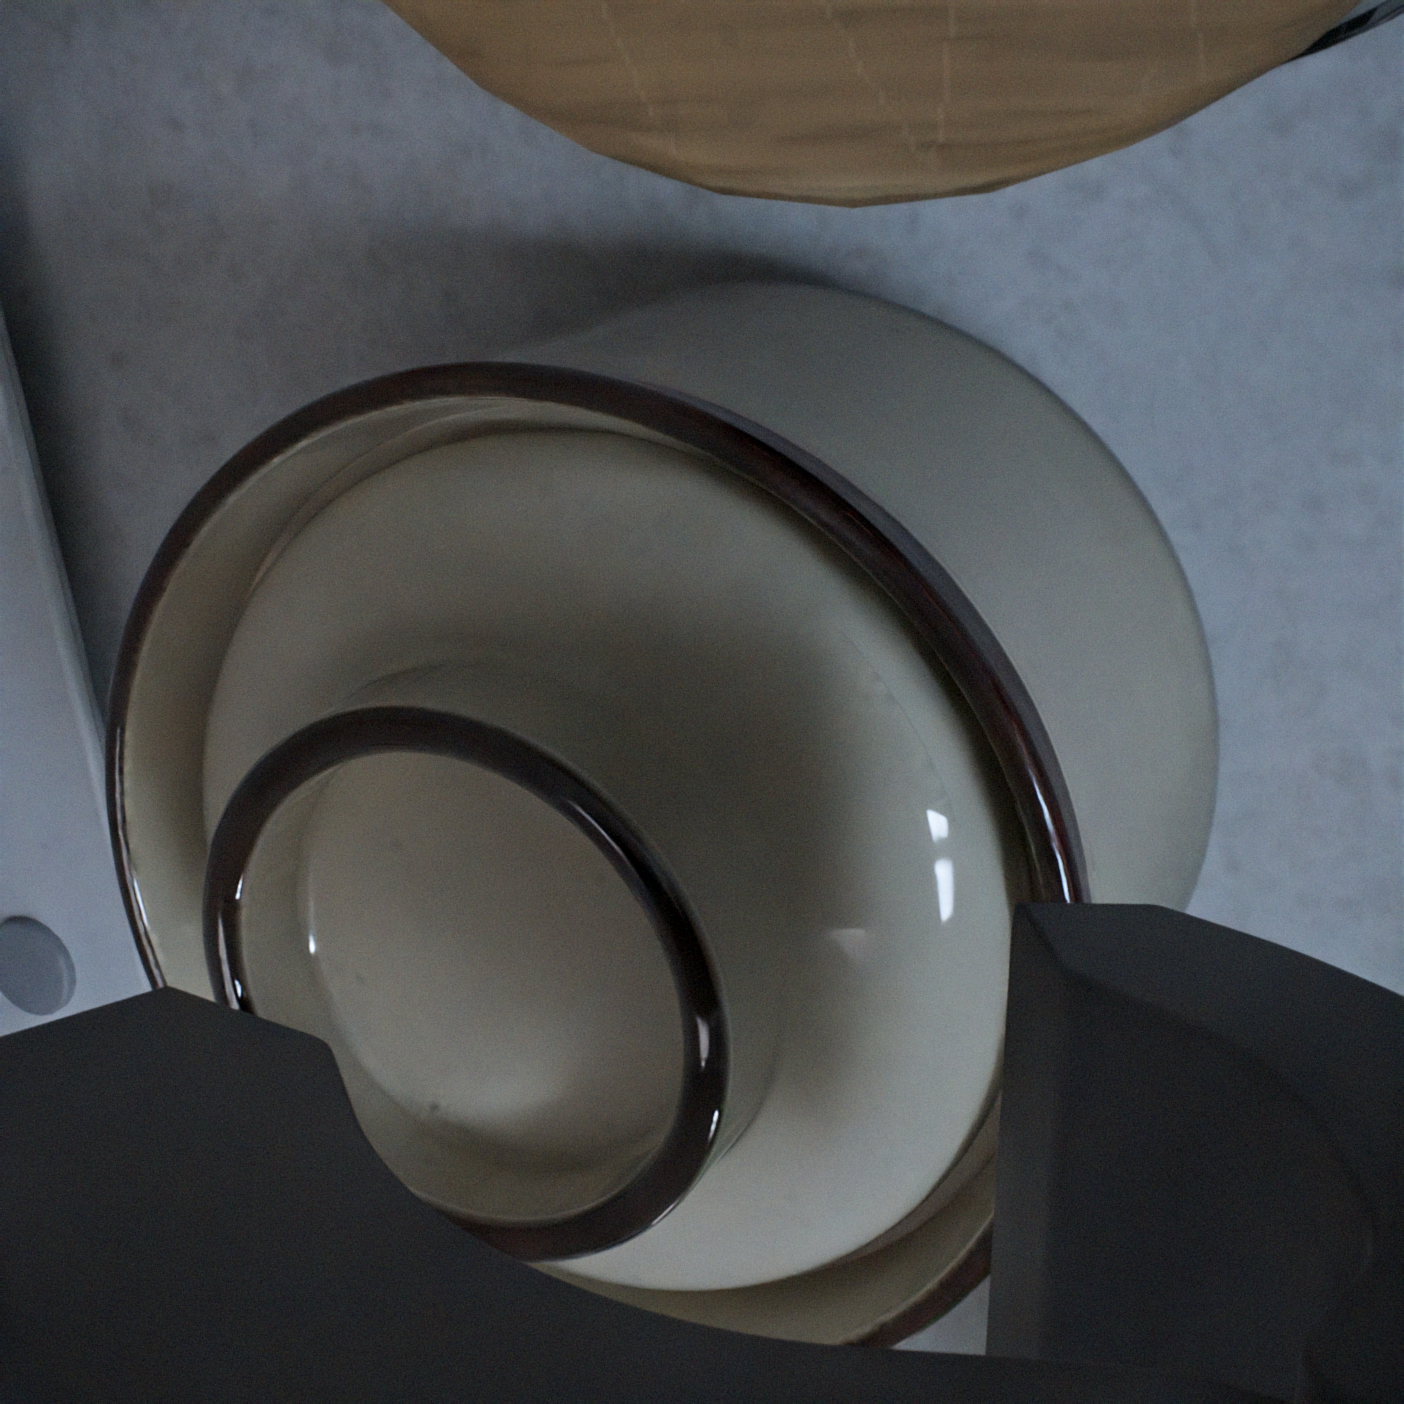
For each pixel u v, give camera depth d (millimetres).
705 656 237
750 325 269
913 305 312
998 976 242
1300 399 294
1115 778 252
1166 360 299
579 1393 107
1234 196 289
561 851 244
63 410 383
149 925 287
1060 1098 165
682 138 155
